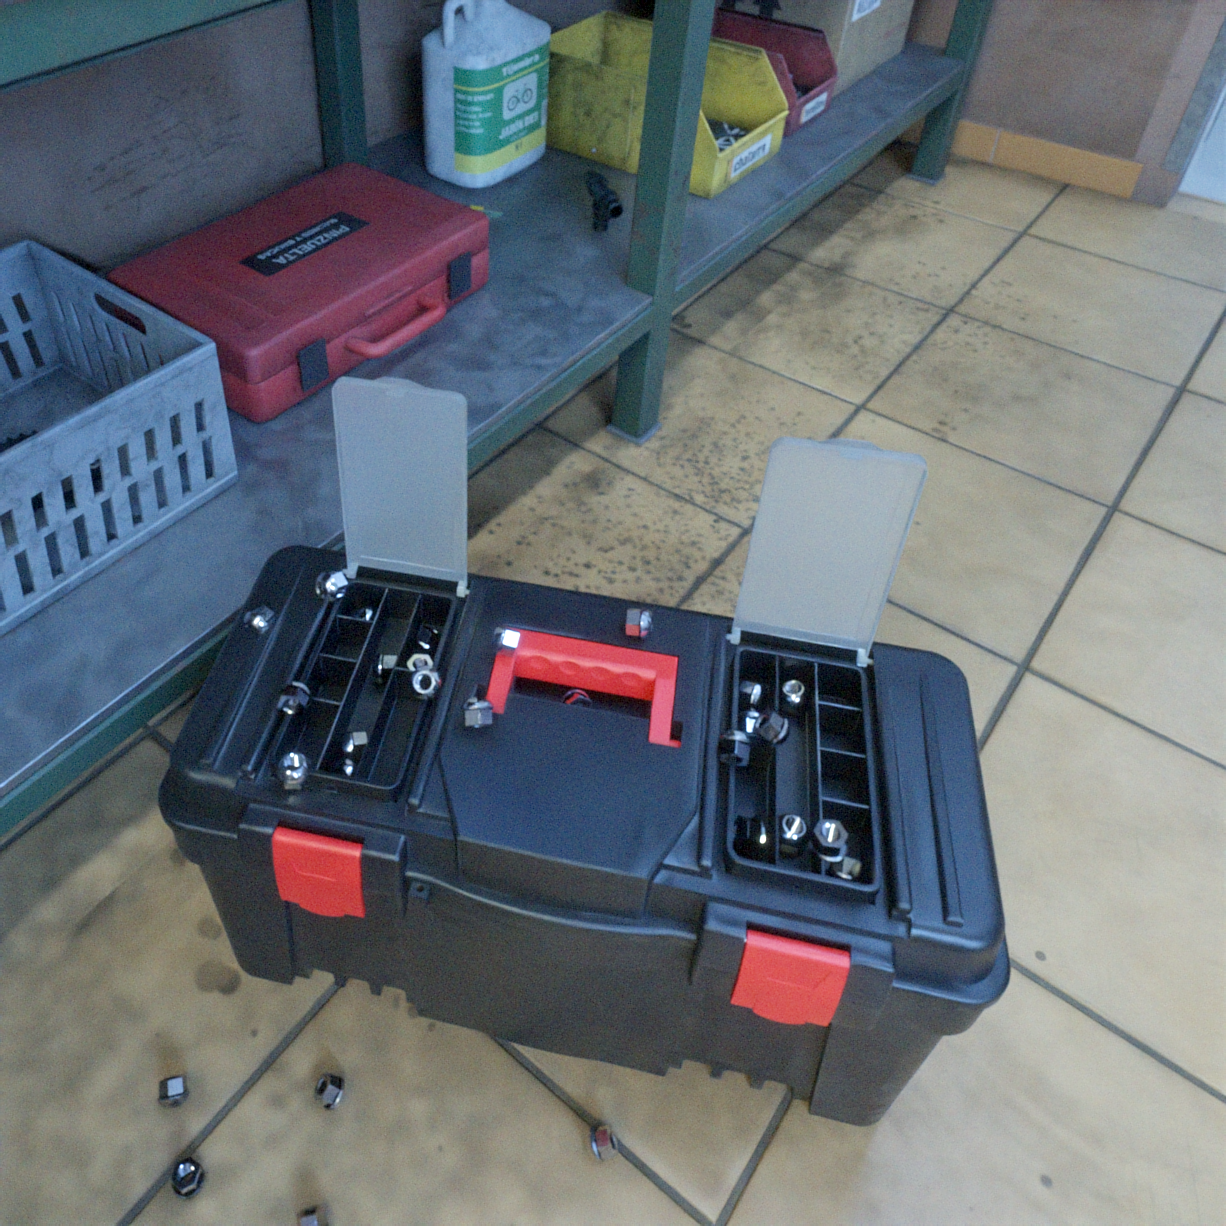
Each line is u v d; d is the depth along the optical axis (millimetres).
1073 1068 911
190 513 1075
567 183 1651
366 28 1686
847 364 1696
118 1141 867
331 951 915
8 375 1203
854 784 804
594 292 1404
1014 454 1525
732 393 1637
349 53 1576
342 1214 829
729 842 726
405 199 1389
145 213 1500
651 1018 838
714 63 1728
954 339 1750
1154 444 1543
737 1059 870
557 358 1287
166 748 1148
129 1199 838
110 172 1432
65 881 1033
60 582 980
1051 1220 829
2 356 1188
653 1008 827
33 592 964
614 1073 904
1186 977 969
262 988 956
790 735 837
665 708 812
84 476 953
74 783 1115
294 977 960
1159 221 2055
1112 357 1710
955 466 1505
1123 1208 836
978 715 1182
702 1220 829
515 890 745
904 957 705
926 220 2064
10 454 882
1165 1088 900
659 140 1278
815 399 1625
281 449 1153
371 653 882
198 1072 905
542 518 1421
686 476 1487
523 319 1353
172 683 942
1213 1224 828
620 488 1467
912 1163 857
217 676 840
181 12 679
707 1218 829
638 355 1459
